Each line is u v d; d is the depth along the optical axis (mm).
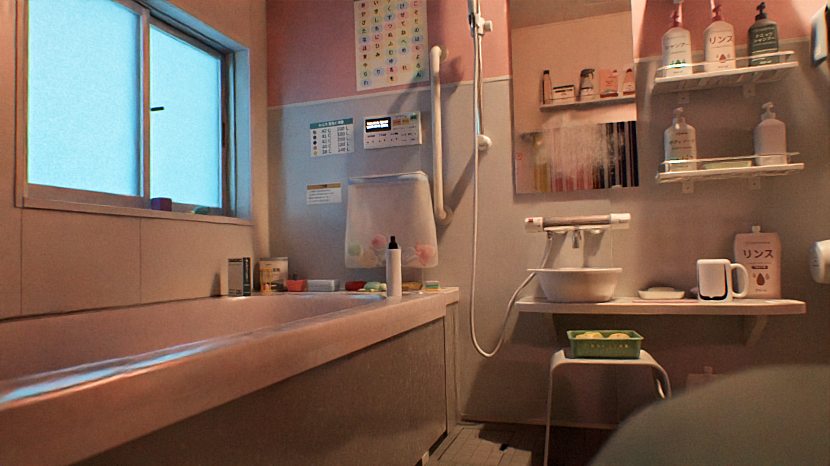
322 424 1004
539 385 1867
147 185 1741
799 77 1650
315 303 1801
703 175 1611
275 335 863
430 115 2027
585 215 1756
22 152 1287
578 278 1590
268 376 835
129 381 591
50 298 1342
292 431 908
